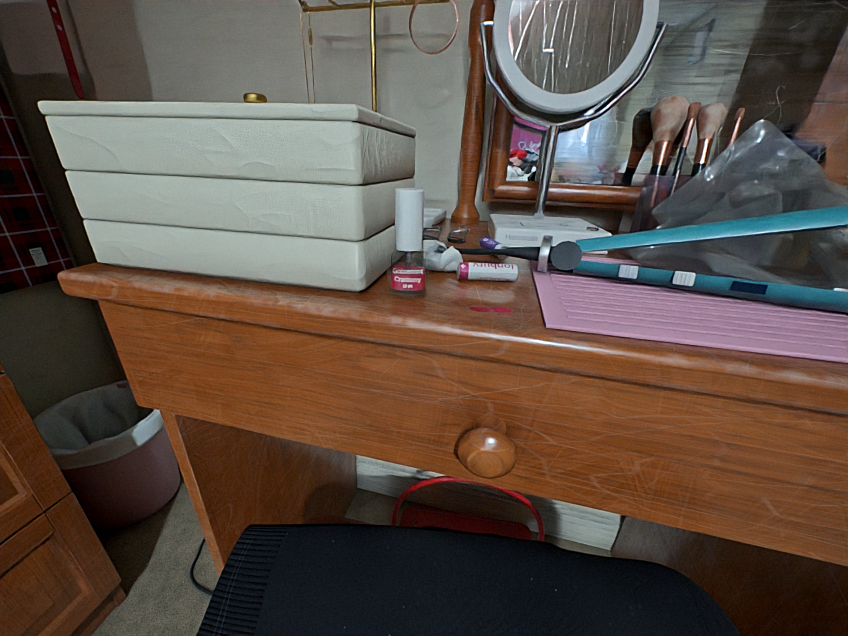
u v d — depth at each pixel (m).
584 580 0.313
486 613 0.304
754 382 0.185
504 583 0.319
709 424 0.212
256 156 0.229
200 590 0.753
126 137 0.243
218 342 0.284
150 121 0.235
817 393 0.180
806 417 0.196
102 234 0.282
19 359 0.846
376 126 0.243
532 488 0.266
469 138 0.519
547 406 0.234
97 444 0.741
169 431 0.384
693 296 0.271
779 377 0.182
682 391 0.207
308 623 0.318
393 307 0.239
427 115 0.588
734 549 0.465
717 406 0.206
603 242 0.286
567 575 0.319
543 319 0.229
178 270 0.281
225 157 0.234
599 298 0.261
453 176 0.617
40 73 0.731
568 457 0.246
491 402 0.243
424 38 0.546
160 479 0.893
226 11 0.599
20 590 0.541
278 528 0.380
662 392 0.211
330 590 0.329
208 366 0.299
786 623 0.377
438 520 0.738
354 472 0.948
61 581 0.599
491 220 0.476
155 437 0.852
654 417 0.218
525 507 0.874
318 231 0.242
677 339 0.203
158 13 0.627
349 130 0.211
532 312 0.239
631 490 0.245
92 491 0.791
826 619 0.337
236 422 0.320
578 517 0.849
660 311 0.241
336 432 0.293
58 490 0.571
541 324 0.222
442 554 0.347
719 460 0.220
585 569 0.324
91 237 0.285
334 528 0.376
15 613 0.538
